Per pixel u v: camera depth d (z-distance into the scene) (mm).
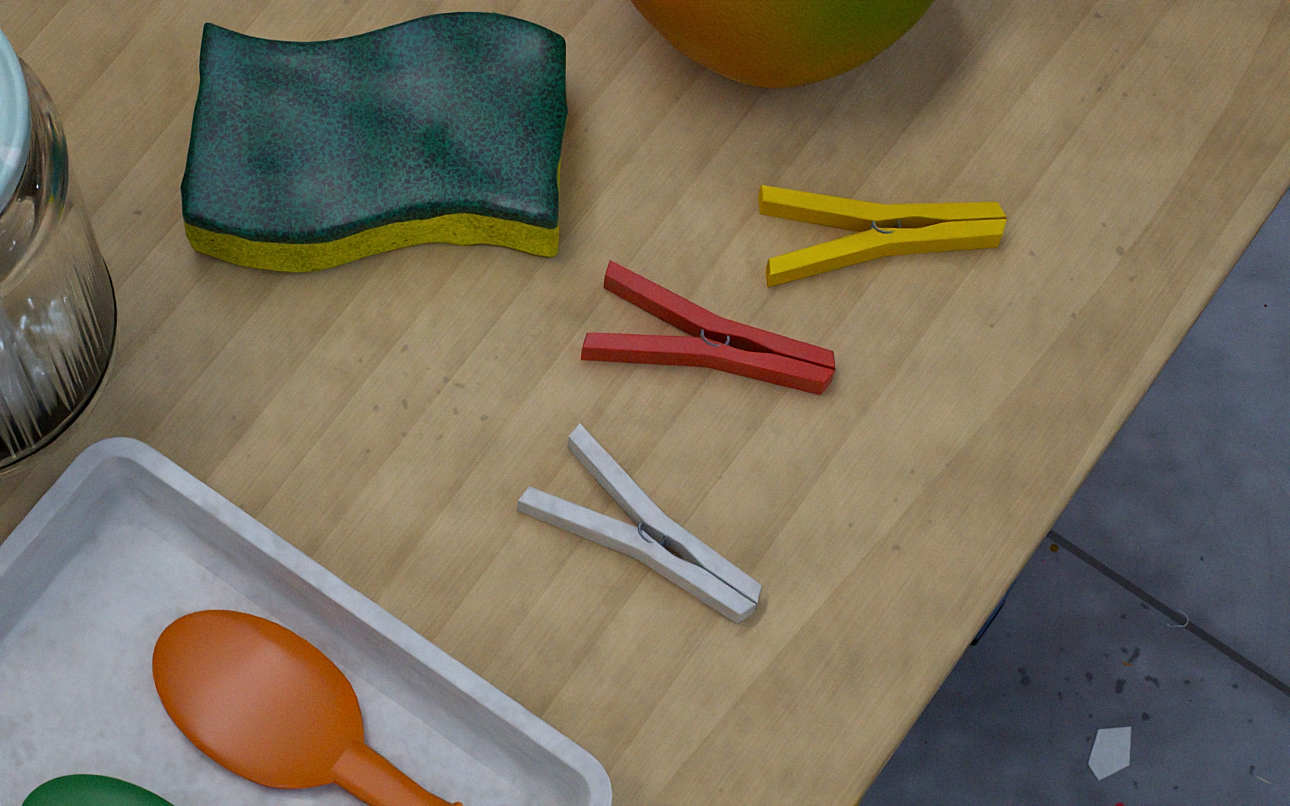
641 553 791
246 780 768
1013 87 859
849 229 838
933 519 807
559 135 817
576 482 806
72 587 785
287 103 816
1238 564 1654
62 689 774
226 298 821
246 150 810
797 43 796
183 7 855
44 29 850
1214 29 870
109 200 830
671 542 794
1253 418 1688
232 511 771
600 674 786
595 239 834
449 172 811
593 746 778
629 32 859
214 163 808
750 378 820
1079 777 1603
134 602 784
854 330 827
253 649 774
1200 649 1634
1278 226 1736
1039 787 1600
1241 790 1605
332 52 823
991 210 833
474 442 809
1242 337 1707
